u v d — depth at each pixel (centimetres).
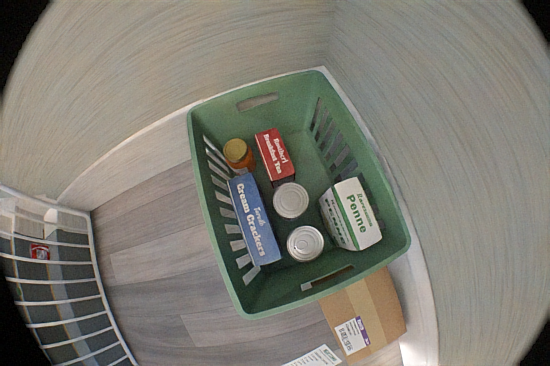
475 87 9.1
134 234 44.6
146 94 25.7
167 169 50.7
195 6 15.5
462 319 13.6
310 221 46.0
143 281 40.3
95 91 17.2
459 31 7.2
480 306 10.5
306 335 37.1
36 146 11.1
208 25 19.6
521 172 6.2
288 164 42.2
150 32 15.5
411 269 27.0
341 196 28.6
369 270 22.7
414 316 26.5
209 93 33.9
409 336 28.3
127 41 14.3
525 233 5.5
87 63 11.7
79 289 25.1
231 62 28.8
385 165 30.2
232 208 38.0
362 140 28.6
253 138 48.4
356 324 28.8
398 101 21.7
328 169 47.5
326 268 31.0
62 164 22.0
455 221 17.1
